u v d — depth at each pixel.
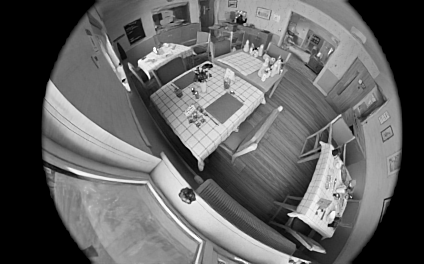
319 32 2.537
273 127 1.689
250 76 1.105
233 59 1.255
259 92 0.993
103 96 0.246
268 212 1.141
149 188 0.485
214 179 1.333
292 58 3.247
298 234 0.523
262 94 0.987
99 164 0.195
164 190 0.536
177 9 2.827
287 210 1.130
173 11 2.814
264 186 1.304
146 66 1.236
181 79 1.029
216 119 0.837
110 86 0.370
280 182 1.322
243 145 0.779
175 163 0.871
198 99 0.917
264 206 1.182
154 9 1.126
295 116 1.827
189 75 1.059
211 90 0.969
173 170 0.593
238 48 2.978
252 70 1.159
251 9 1.829
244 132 1.113
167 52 1.375
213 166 1.404
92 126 0.139
